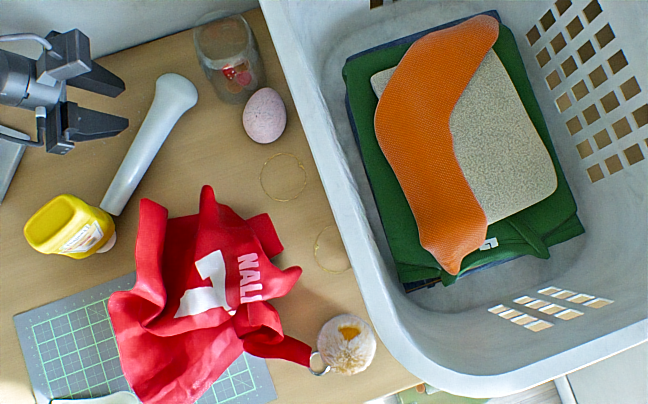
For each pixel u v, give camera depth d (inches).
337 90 31.46
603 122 26.85
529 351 20.04
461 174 25.98
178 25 31.87
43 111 24.46
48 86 24.16
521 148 26.24
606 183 27.88
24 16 26.41
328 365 27.07
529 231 28.18
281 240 29.90
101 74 27.33
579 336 19.77
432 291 29.24
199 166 30.70
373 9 30.95
